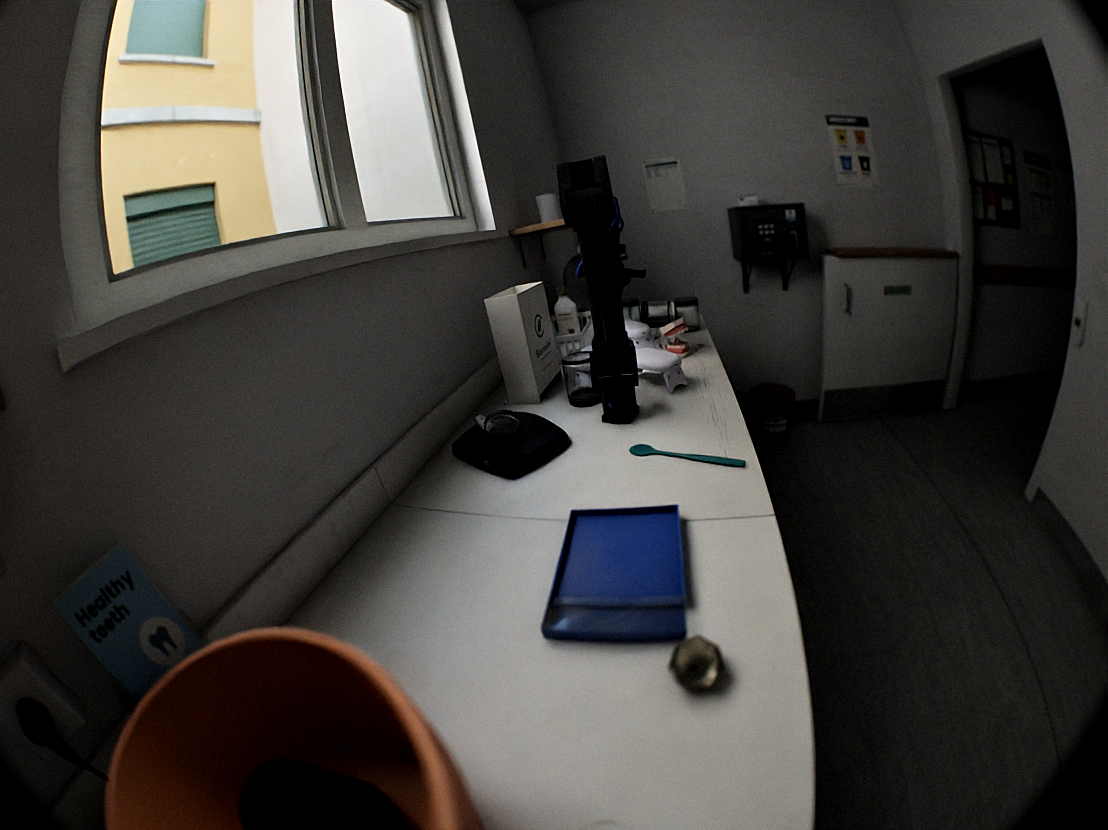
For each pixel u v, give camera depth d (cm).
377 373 57.8
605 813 13.7
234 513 32.1
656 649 26.3
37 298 12.0
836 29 104.5
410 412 65.0
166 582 22.1
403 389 63.7
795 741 14.2
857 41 102.3
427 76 83.7
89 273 19.4
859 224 150.0
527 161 135.5
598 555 37.7
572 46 160.4
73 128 12.6
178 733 9.8
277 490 38.3
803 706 16.5
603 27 150.5
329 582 40.1
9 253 8.2
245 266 40.0
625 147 178.5
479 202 102.1
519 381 80.0
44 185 10.2
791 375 196.9
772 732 15.7
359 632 32.5
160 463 24.6
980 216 107.4
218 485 30.8
